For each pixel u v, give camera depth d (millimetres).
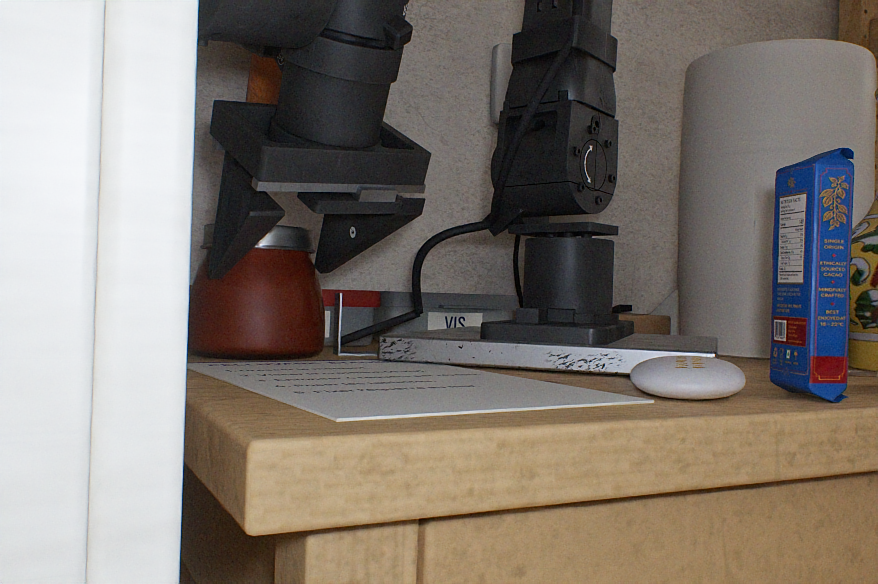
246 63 728
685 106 715
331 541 267
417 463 258
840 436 347
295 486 240
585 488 287
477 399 334
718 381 349
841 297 373
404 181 449
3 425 96
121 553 105
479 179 836
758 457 325
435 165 813
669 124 948
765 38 1016
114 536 105
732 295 656
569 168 514
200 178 711
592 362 463
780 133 638
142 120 106
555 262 540
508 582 298
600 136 542
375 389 357
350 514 248
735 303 655
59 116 98
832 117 636
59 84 98
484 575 294
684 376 351
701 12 969
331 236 515
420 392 352
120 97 105
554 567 307
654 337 585
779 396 391
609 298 551
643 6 929
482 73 836
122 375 105
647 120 934
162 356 107
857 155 644
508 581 298
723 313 662
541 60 539
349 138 421
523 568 301
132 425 106
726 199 659
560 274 538
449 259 821
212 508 442
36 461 97
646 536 327
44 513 98
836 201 372
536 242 549
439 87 815
